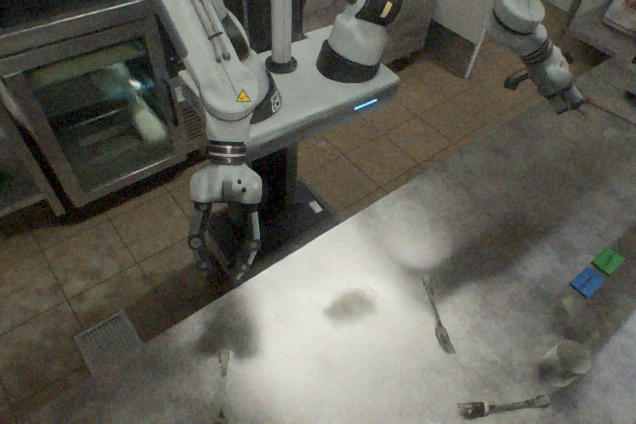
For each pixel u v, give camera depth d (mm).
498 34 821
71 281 1912
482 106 2911
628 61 1656
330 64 1199
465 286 998
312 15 2223
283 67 1216
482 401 844
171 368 836
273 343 881
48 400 1615
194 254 742
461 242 1073
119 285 1918
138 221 2132
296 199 1928
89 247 2023
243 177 716
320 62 1226
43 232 2052
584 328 956
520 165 1258
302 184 2010
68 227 2080
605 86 1541
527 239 1095
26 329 1768
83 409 780
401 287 983
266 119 1093
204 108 687
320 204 1947
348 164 2483
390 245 1051
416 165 2523
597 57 3411
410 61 3171
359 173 2447
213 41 633
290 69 1218
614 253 946
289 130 1111
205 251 747
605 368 904
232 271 754
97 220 2117
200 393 812
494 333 932
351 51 1171
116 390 804
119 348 1767
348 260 1016
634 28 3136
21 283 1888
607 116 1434
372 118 2747
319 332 903
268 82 1077
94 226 2097
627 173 1273
